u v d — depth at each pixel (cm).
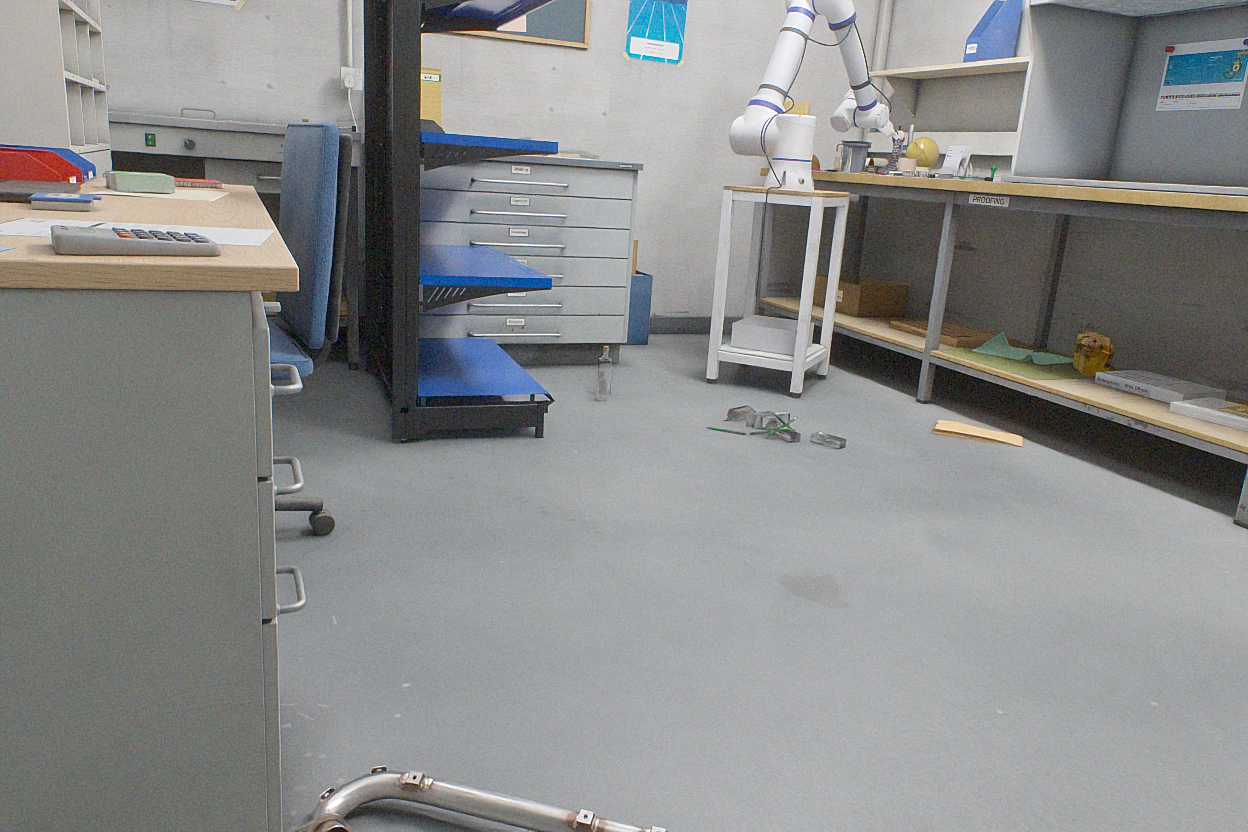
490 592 191.7
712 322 383.9
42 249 93.4
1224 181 325.2
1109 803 139.6
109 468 93.9
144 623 99.0
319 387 341.3
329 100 407.5
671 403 353.7
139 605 98.4
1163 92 344.8
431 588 191.7
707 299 502.7
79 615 96.4
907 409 370.0
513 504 240.7
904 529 242.5
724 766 141.4
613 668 166.3
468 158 270.0
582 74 446.3
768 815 131.4
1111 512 266.8
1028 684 171.1
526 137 443.8
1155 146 348.5
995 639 187.1
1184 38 337.0
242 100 394.9
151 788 103.9
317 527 212.4
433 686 157.0
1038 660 180.1
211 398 95.8
